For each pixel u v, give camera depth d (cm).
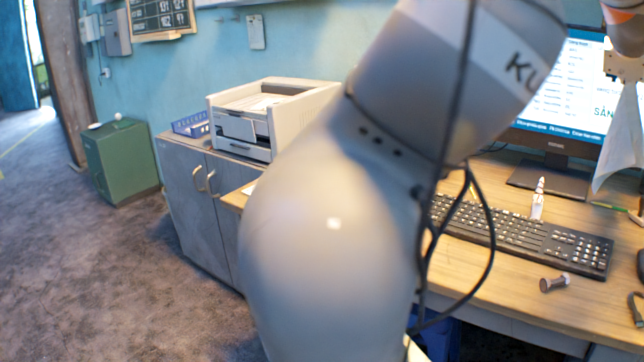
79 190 300.4
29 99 660.7
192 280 192.2
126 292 183.1
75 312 167.0
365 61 33.2
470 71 26.4
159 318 166.5
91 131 265.8
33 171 351.8
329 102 38.5
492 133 30.4
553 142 95.2
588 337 51.7
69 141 334.5
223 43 191.2
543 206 87.4
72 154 344.4
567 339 57.5
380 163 37.0
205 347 150.7
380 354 32.5
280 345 32.0
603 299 56.5
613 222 76.6
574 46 83.1
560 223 80.0
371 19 136.7
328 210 30.9
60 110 319.9
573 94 87.4
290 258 29.9
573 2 91.8
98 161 255.7
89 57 318.4
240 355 146.7
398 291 31.2
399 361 37.5
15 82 657.6
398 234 31.7
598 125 85.3
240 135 138.3
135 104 278.7
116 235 234.0
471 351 137.5
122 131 258.4
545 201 89.3
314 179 33.0
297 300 29.5
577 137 90.1
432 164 36.1
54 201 283.9
